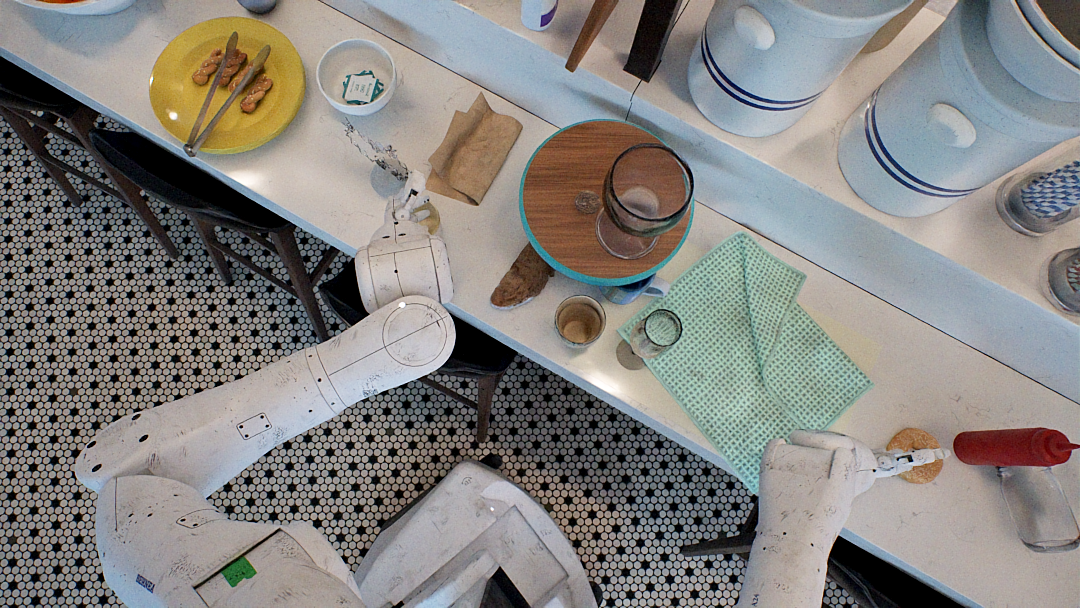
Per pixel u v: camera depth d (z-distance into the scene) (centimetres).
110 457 58.3
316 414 63.8
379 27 116.2
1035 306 86.5
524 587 154.2
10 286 198.0
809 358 105.2
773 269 108.4
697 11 95.2
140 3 117.8
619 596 182.3
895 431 103.5
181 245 202.7
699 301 107.2
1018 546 99.9
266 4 114.4
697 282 108.0
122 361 193.7
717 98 85.5
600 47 93.3
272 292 200.0
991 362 106.6
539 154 95.8
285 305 199.1
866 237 95.3
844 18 64.4
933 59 69.4
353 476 187.9
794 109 83.3
